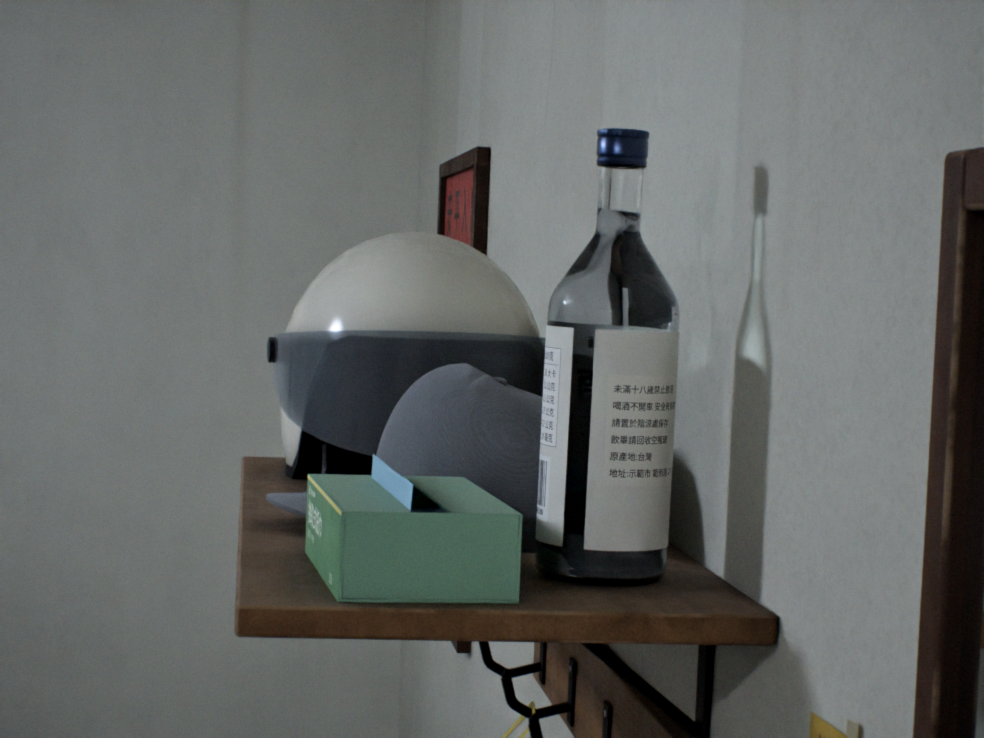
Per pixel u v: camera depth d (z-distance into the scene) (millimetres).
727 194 1254
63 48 3505
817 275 1049
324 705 3641
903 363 906
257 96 3555
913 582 883
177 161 3544
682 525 1351
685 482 1346
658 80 1481
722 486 1242
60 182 3519
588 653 1598
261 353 3585
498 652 2284
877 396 942
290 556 1238
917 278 891
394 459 1336
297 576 1161
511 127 2323
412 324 1589
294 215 3577
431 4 3459
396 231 3602
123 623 3584
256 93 3554
